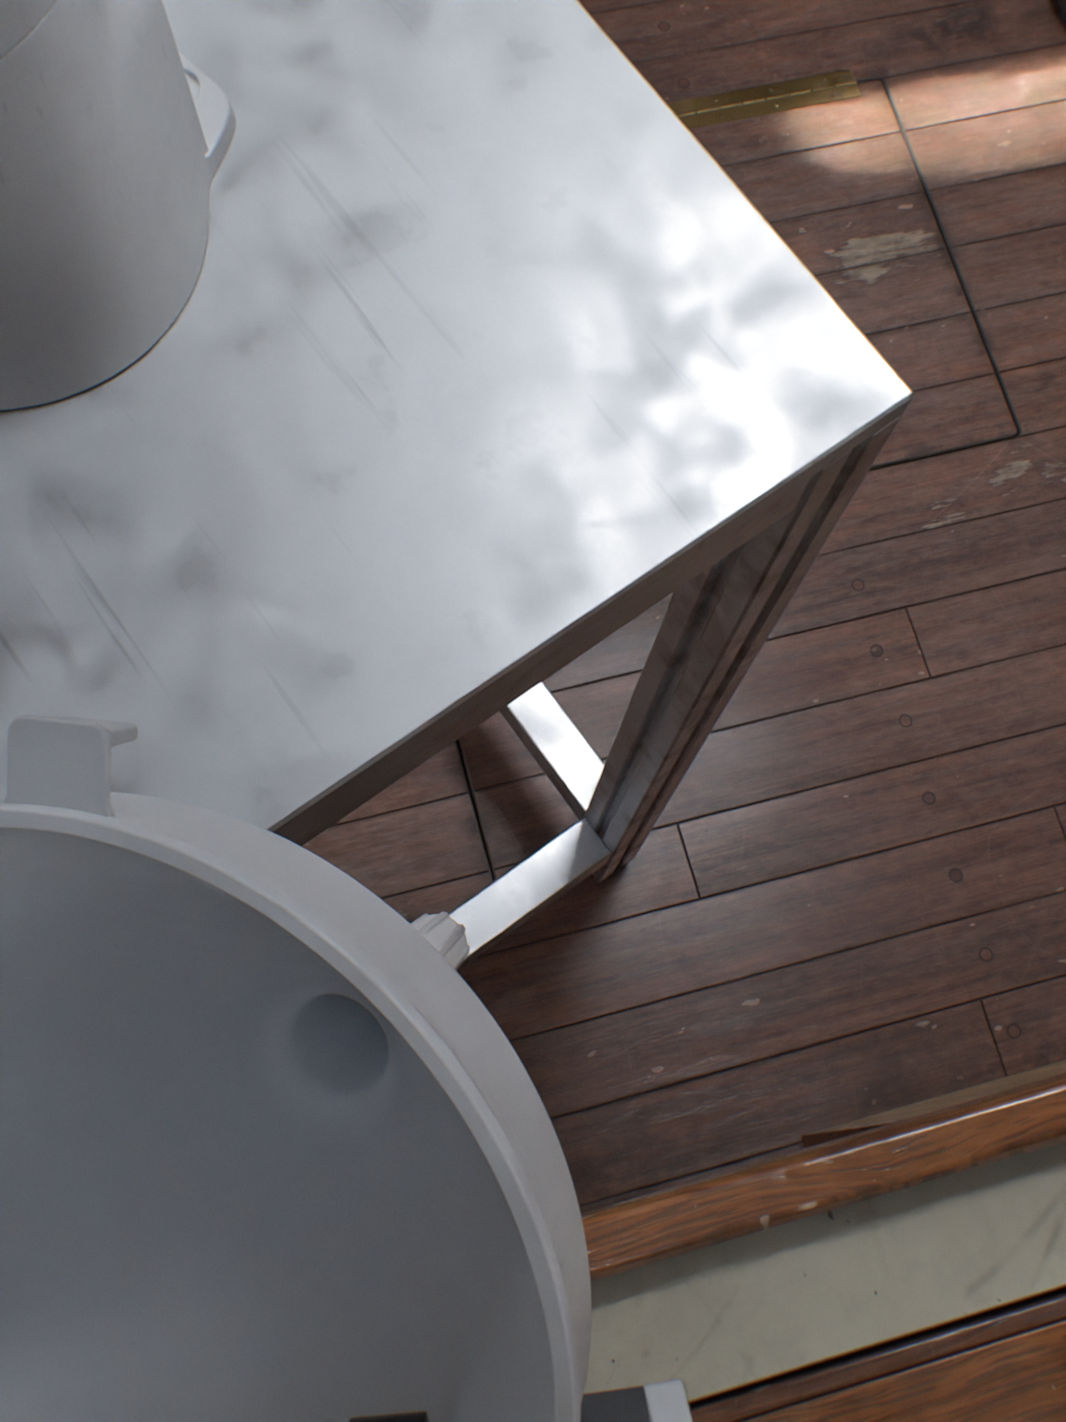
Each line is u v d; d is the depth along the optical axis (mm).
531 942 1336
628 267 574
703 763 1394
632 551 540
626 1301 484
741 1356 482
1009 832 1393
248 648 520
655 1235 474
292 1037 252
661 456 551
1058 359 1545
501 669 524
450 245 572
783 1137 1300
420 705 518
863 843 1381
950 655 1441
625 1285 486
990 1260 495
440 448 547
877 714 1419
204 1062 243
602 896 1352
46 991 223
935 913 1366
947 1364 485
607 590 535
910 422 1512
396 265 568
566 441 551
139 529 530
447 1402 206
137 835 162
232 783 506
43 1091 230
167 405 545
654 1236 473
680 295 572
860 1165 484
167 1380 226
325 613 526
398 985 163
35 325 512
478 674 523
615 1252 471
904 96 1627
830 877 1370
